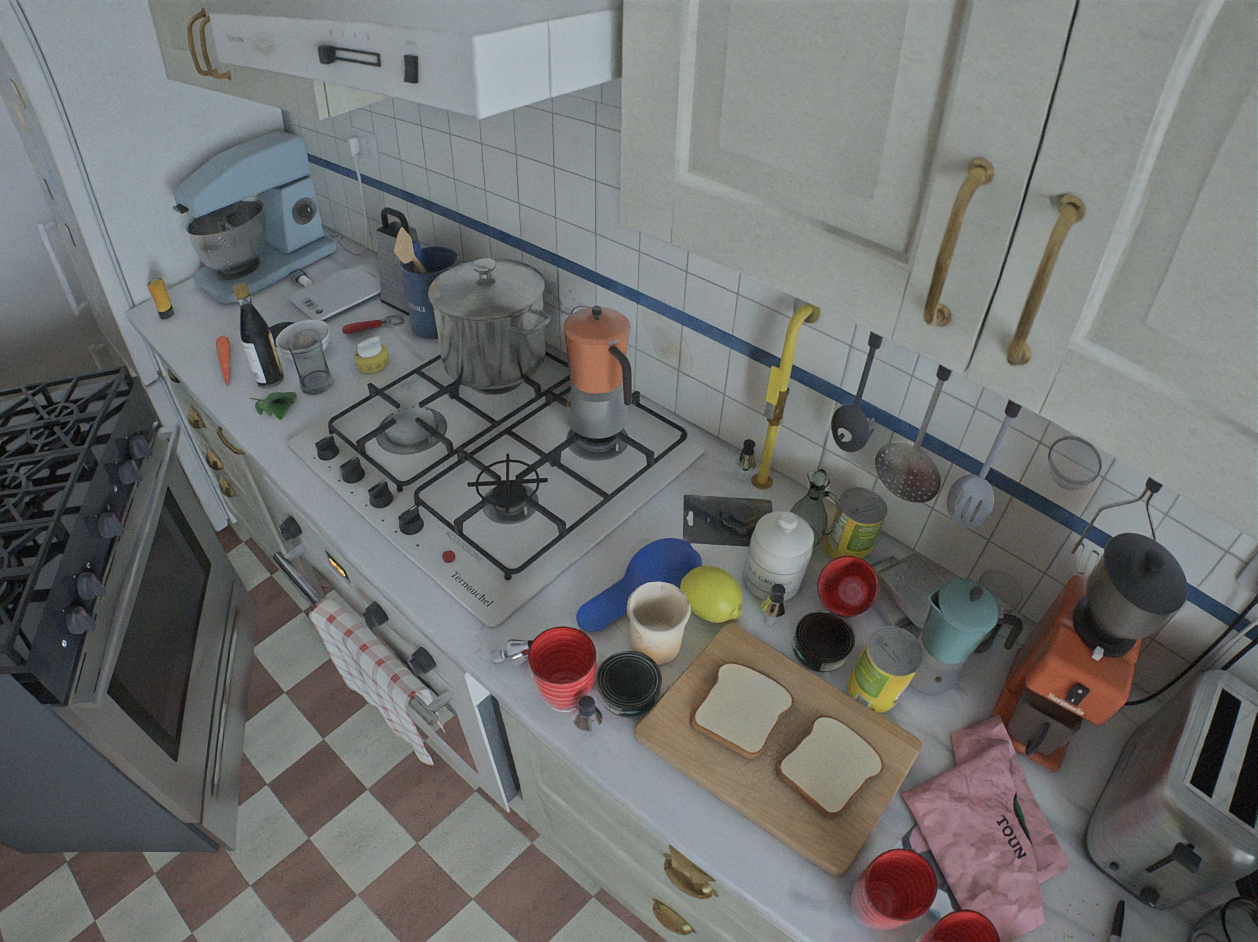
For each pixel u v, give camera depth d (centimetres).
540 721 93.5
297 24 68.0
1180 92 35.6
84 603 114.1
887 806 82.9
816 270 63.0
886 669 88.1
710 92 60.2
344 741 182.1
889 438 106.9
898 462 100.6
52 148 131.9
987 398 91.7
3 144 185.9
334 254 183.1
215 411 137.0
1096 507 87.4
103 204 148.5
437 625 103.6
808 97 54.1
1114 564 72.5
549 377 143.9
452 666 104.3
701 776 86.1
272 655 199.6
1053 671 77.8
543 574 109.7
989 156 46.8
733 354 119.7
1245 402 42.0
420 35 56.7
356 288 166.6
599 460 127.4
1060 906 73.0
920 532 112.0
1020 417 89.5
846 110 52.6
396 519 116.8
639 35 60.8
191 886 148.8
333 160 173.3
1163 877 67.3
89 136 137.2
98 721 110.7
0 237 198.5
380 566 110.9
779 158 59.2
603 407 120.7
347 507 119.5
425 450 128.4
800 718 91.8
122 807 131.7
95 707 105.4
